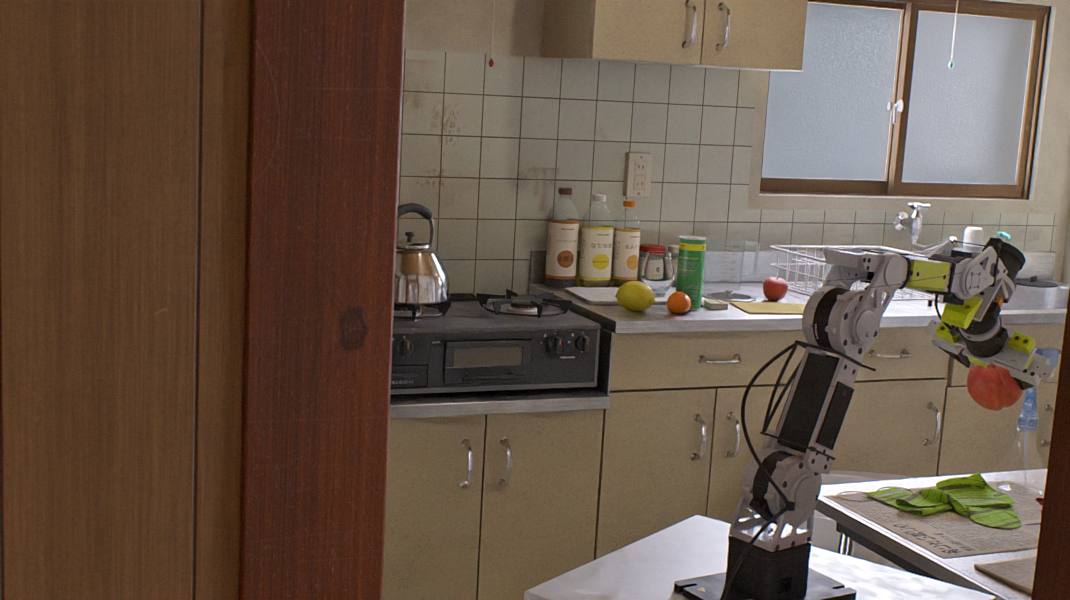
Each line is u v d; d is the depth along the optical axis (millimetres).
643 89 3669
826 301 1746
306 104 1107
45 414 1081
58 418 1085
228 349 1127
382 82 1128
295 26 1093
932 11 4018
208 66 1081
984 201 4174
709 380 3302
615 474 3249
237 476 1149
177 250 1097
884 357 3440
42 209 1053
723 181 3812
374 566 1202
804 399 1758
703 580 1771
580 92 3602
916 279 1796
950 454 3626
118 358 1094
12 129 1035
